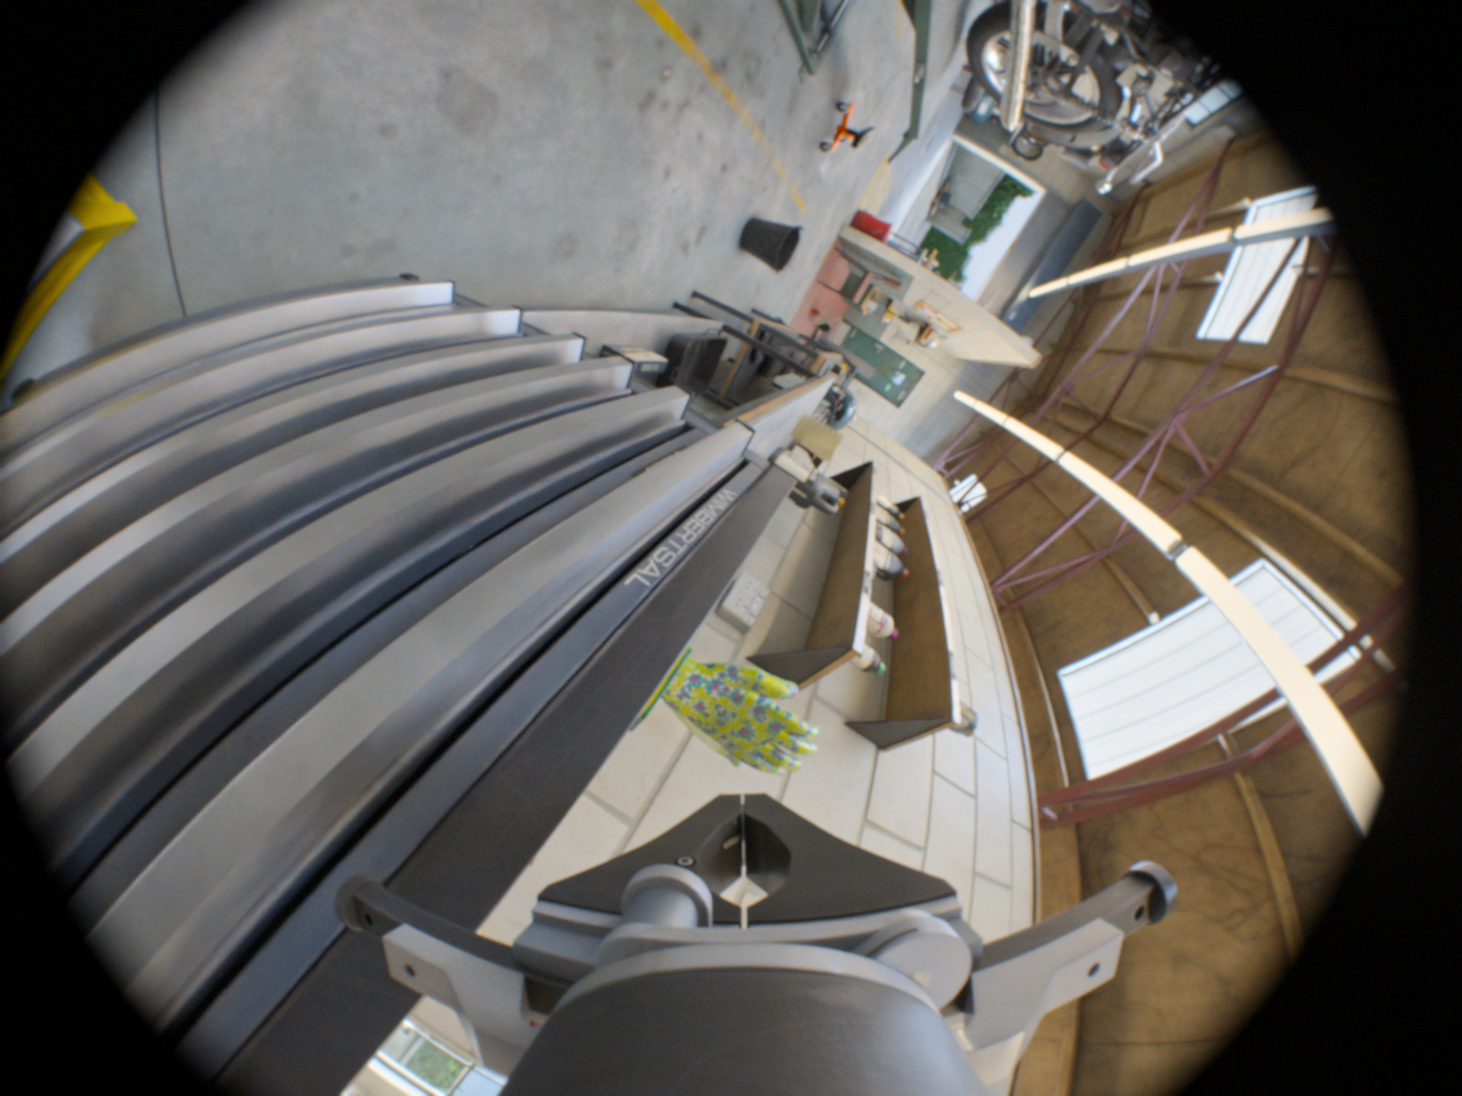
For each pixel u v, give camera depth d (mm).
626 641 158
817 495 1023
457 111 297
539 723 119
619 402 252
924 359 5580
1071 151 453
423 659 91
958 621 1306
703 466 235
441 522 148
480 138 381
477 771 100
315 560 91
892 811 620
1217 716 685
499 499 180
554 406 272
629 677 147
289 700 78
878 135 1522
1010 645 2517
